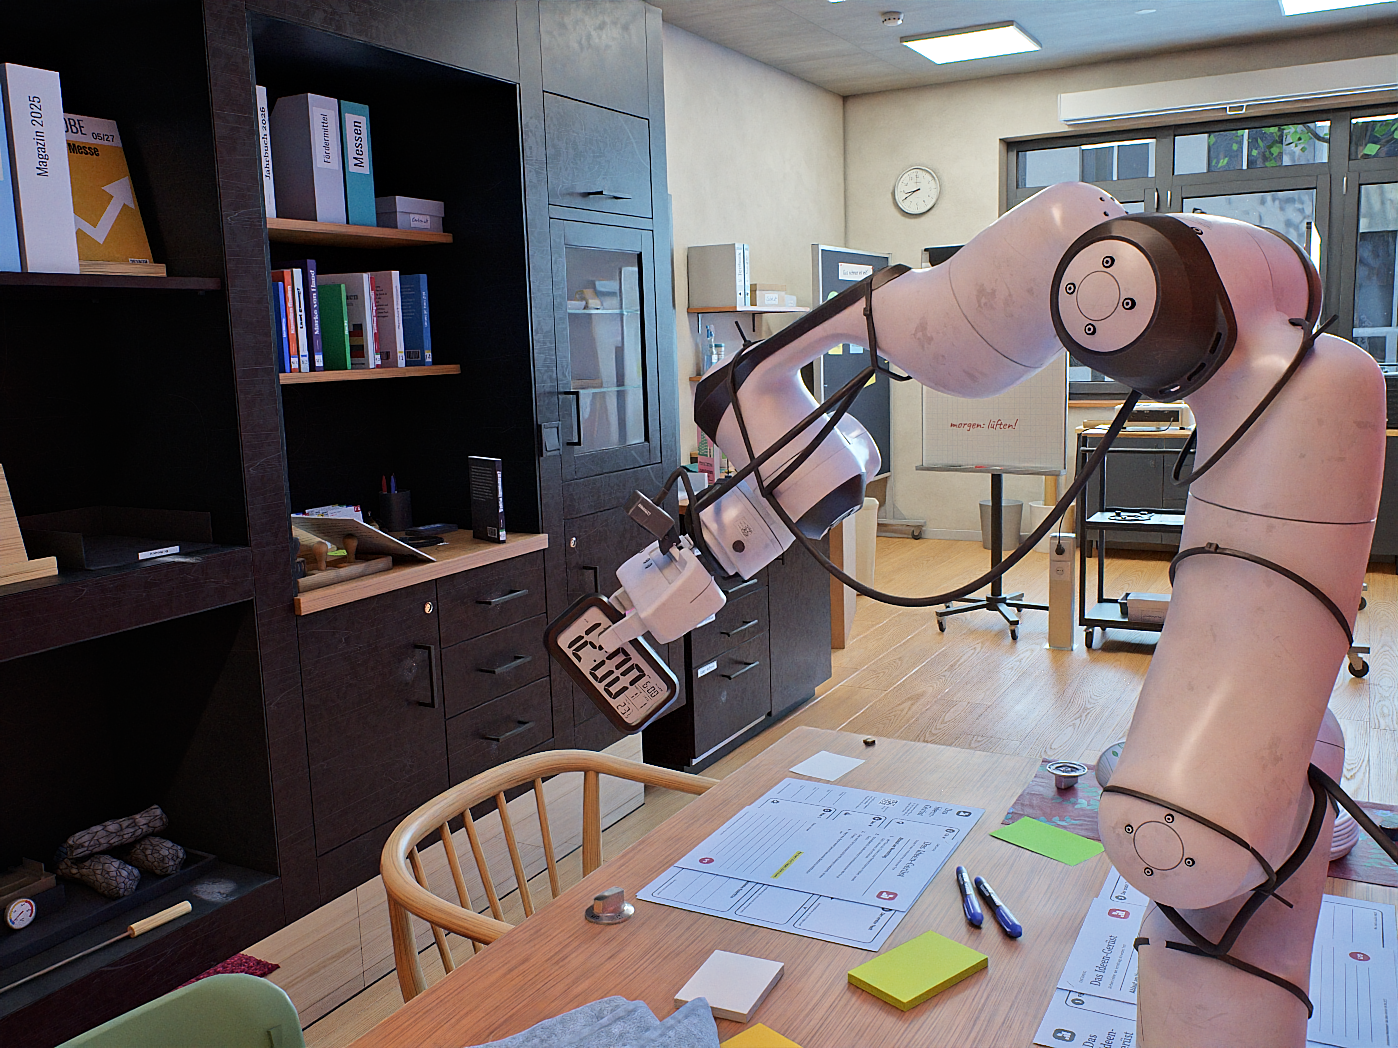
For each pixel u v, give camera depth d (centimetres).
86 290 201.5
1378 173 683.3
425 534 299.4
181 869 233.4
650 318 339.3
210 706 232.3
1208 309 71.3
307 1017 251.1
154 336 224.3
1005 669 501.3
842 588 538.0
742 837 156.5
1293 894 80.8
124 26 216.0
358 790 247.5
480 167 290.6
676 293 627.2
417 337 293.5
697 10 586.8
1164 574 682.2
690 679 373.6
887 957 123.5
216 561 214.1
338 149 265.4
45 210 186.5
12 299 221.6
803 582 444.0
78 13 211.8
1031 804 164.5
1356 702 442.6
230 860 236.3
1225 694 73.8
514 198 287.2
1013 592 648.1
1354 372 70.8
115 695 246.3
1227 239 74.5
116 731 247.9
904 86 782.9
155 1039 111.4
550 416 299.7
